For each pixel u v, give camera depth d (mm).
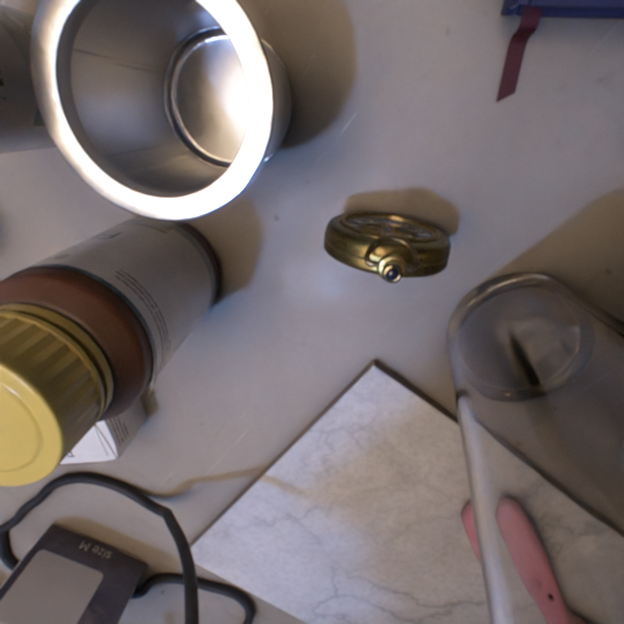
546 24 148
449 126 164
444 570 263
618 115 157
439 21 150
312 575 278
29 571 263
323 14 153
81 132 114
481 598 271
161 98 162
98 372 118
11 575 258
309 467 237
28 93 129
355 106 164
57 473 270
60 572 269
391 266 126
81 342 114
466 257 185
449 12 149
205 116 170
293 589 286
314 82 162
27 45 131
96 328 119
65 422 104
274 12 154
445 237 155
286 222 186
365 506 246
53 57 104
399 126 166
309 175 177
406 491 238
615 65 151
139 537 289
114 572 284
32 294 117
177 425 243
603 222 174
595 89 154
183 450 250
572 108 158
